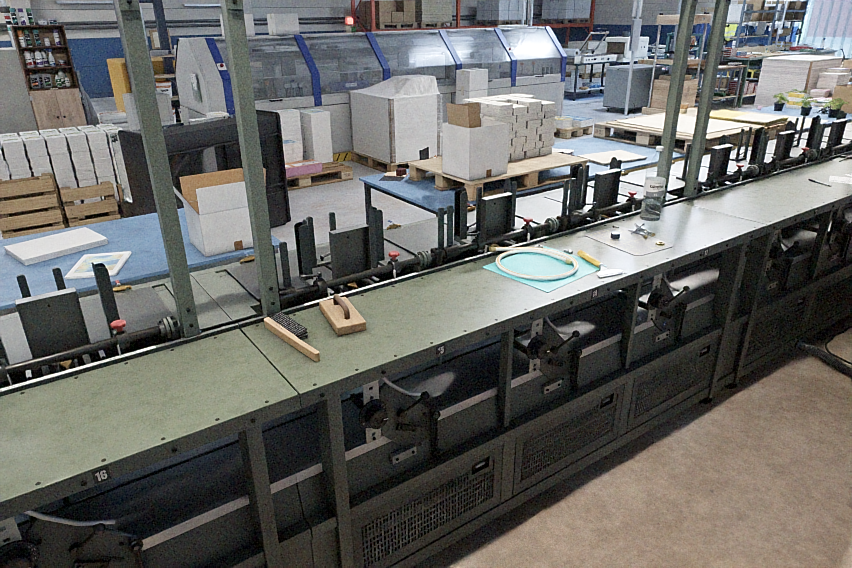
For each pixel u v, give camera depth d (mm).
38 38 8465
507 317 1905
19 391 1562
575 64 12708
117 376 1621
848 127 4802
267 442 1945
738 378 3104
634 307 2392
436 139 7479
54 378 1604
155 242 3621
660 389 2697
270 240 1829
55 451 1345
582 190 2949
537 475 2359
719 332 2830
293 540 1733
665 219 2769
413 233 2636
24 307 1598
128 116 7322
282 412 1526
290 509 1760
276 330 1803
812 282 3274
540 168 4618
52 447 1358
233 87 1648
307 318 1916
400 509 1962
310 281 2081
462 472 2083
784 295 3131
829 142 3765
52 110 8753
